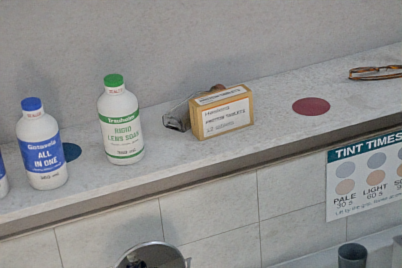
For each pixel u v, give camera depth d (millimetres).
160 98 1696
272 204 1943
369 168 1991
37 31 1526
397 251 1891
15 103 1586
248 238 1972
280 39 1726
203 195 1854
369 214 2078
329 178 1961
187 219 1874
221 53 1692
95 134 1628
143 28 1600
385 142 1965
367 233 2112
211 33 1660
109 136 1511
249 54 1718
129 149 1525
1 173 1466
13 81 1561
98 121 1663
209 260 1964
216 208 1888
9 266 1766
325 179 1962
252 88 1726
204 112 1560
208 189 1851
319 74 1754
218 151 1564
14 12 1492
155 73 1662
